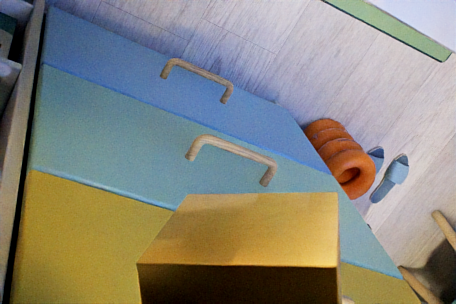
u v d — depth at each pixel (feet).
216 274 0.494
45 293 1.312
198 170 2.292
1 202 1.590
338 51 4.012
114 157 2.021
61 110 2.110
